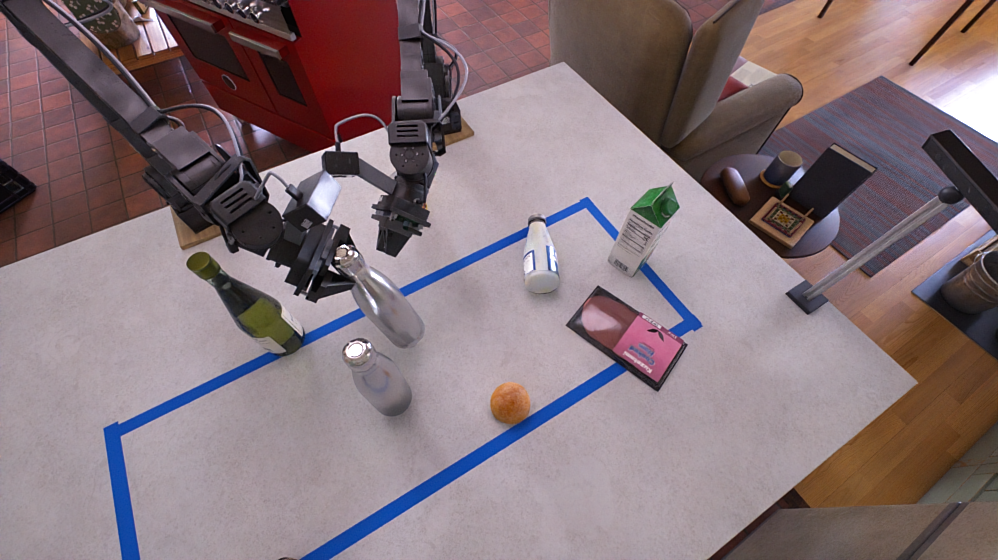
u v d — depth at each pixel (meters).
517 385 0.761
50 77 2.637
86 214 2.089
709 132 1.510
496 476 0.722
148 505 0.696
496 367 0.819
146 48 2.420
